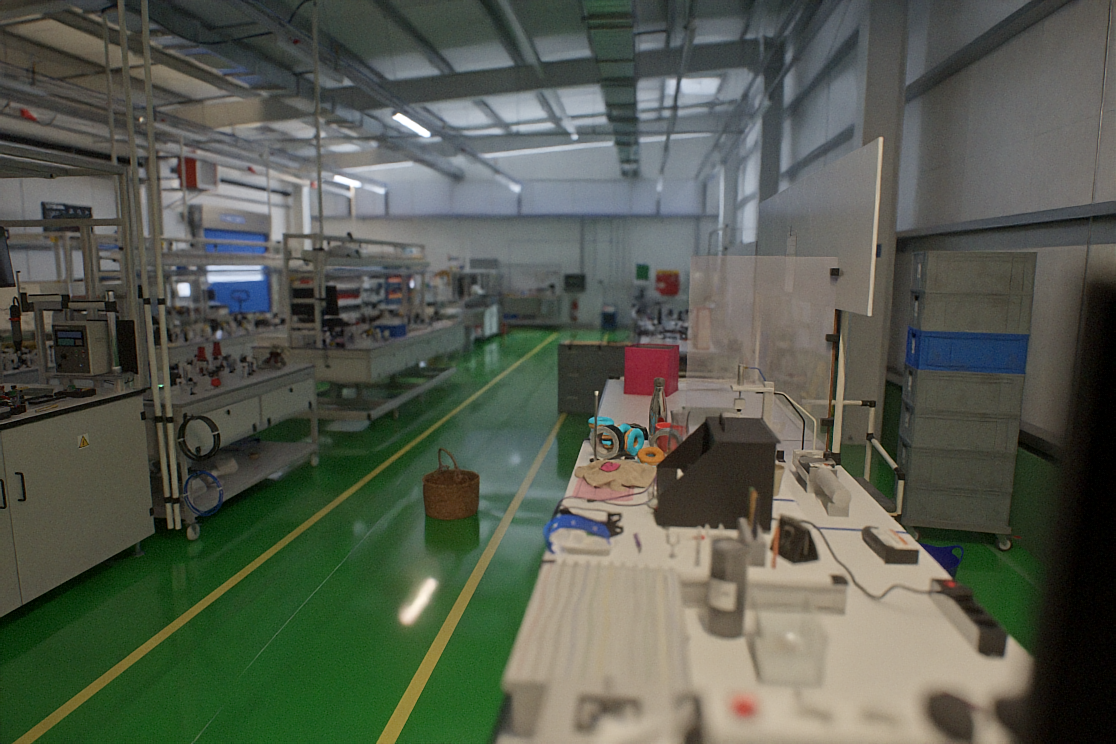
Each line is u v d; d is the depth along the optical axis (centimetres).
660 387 258.7
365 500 509.3
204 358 531.8
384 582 376.9
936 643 138.3
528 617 127.9
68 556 346.2
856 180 239.5
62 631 318.7
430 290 1302.5
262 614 339.7
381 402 770.0
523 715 110.2
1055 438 36.4
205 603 349.5
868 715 59.3
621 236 1959.6
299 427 737.2
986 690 122.3
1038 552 36.8
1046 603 36.3
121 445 382.4
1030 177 448.5
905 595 159.3
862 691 122.5
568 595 137.4
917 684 124.4
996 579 382.6
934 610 152.0
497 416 800.8
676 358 419.8
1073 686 35.3
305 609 345.6
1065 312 407.9
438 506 470.2
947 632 142.6
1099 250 376.9
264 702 270.2
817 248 292.3
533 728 110.3
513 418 791.0
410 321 936.8
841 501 207.9
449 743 248.5
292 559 404.7
